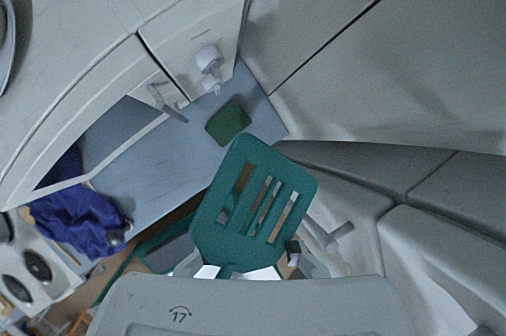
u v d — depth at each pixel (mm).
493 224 83
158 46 140
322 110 233
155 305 101
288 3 140
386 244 177
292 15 149
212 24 146
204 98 389
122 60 142
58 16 117
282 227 152
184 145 427
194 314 94
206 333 85
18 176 181
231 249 140
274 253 153
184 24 131
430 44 64
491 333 58
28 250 554
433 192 149
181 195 471
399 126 127
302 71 212
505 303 51
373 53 105
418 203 164
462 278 83
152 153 433
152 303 102
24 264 584
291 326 82
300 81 233
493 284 62
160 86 223
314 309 87
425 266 120
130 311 97
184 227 1361
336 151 407
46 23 119
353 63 131
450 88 69
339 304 87
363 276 99
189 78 251
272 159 131
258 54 284
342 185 282
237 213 134
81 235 485
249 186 131
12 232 560
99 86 150
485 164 116
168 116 382
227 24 157
